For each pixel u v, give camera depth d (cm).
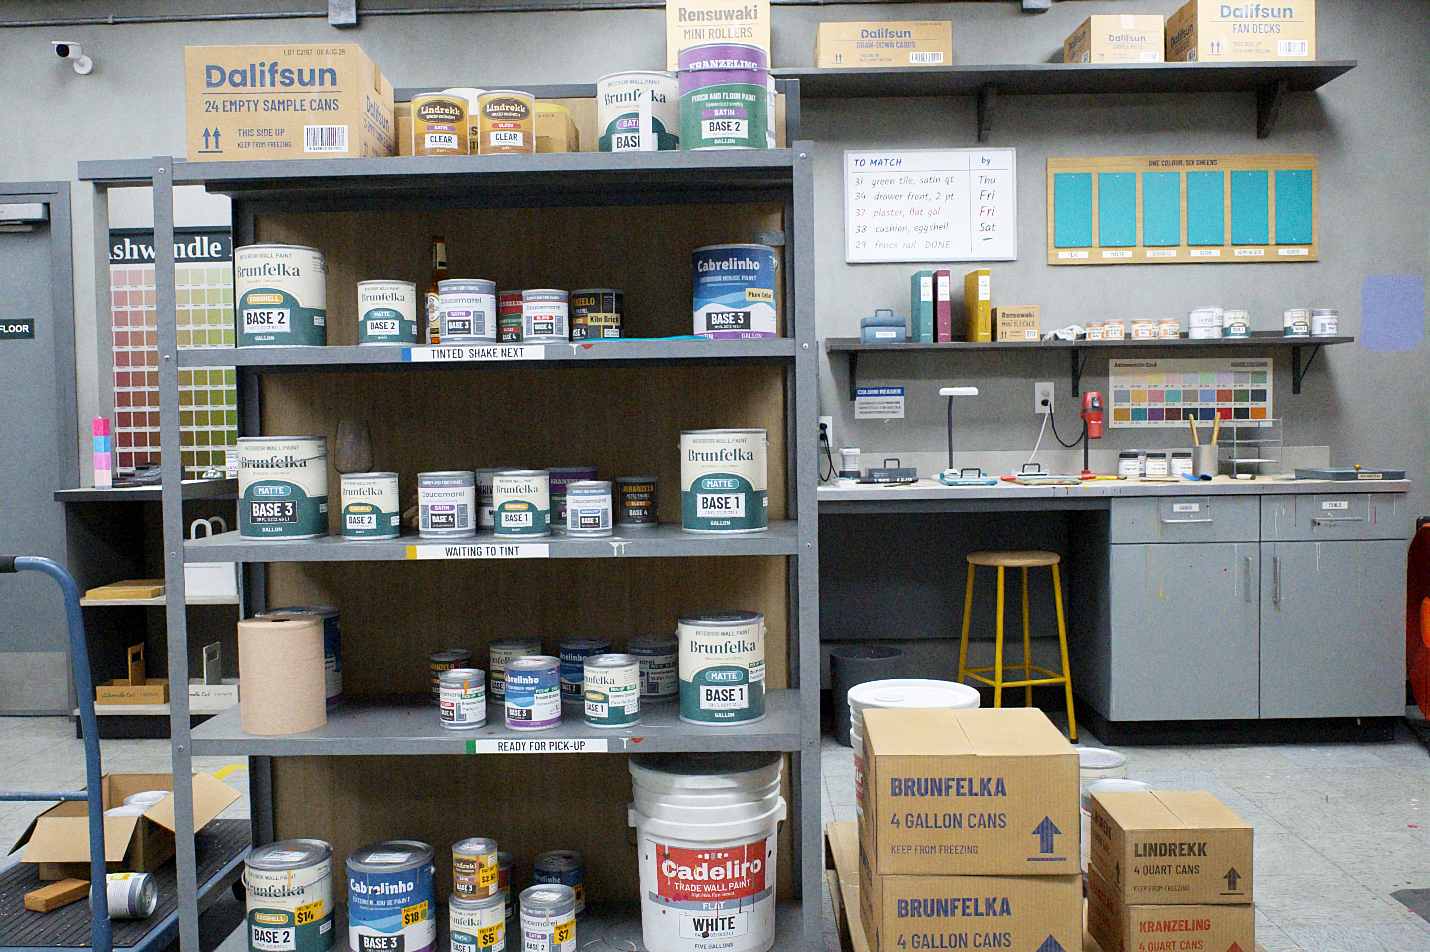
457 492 234.6
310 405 267.7
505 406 266.9
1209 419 471.8
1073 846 215.9
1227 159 466.7
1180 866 220.8
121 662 488.3
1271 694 417.0
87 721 225.2
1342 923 273.6
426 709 252.1
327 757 270.7
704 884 234.8
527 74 471.3
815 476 226.0
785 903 266.5
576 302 253.5
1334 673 416.3
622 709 234.3
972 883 217.3
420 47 471.6
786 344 225.5
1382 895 288.8
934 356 472.9
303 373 265.6
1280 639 416.2
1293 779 382.6
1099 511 428.8
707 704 234.8
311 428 267.9
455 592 268.7
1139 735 425.6
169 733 456.5
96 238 478.8
